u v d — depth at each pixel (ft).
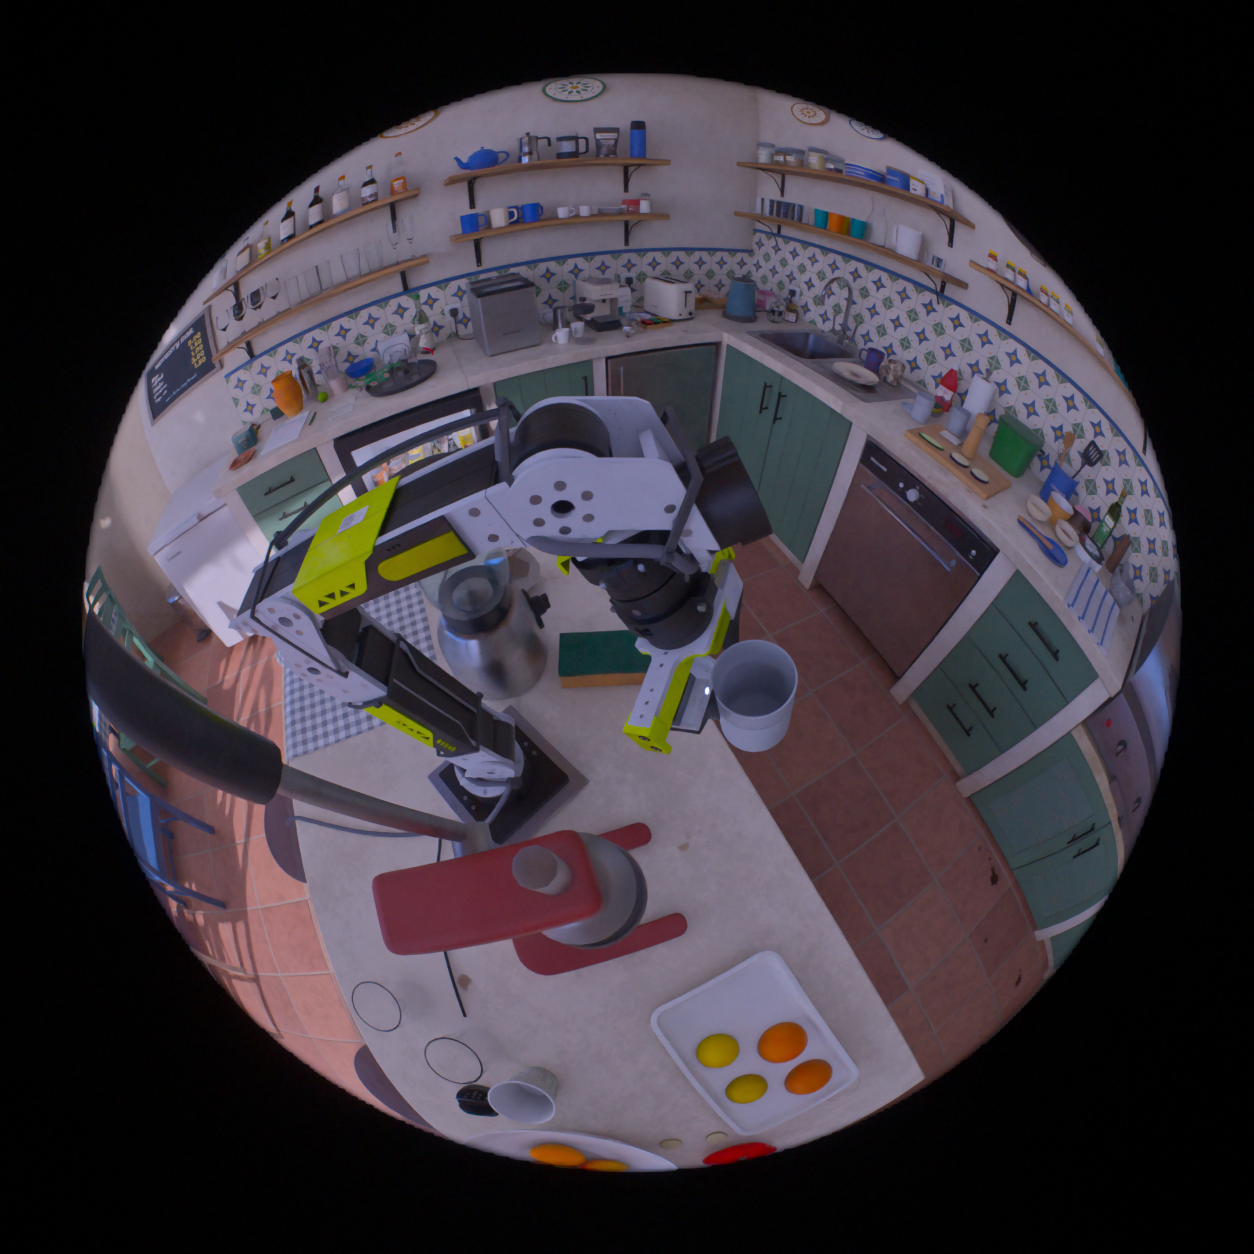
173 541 4.116
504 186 4.326
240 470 4.112
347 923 1.587
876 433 4.264
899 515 4.531
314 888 1.667
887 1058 1.122
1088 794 2.662
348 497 5.321
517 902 0.718
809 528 6.140
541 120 3.397
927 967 3.422
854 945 3.773
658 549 0.770
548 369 5.360
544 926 0.704
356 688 1.089
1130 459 2.326
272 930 3.512
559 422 0.699
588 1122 1.049
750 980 1.510
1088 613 2.673
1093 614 2.666
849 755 5.169
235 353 4.090
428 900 0.706
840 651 6.082
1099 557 3.005
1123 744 2.121
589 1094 1.170
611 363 5.674
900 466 4.240
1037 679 3.305
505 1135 0.839
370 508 0.799
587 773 2.127
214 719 0.358
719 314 6.446
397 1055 1.176
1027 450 3.515
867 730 5.354
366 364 5.442
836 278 4.850
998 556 3.455
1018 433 3.504
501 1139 0.814
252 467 4.120
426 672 1.325
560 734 2.248
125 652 0.237
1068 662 2.887
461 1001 1.426
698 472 0.691
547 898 0.725
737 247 6.543
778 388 5.495
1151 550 2.381
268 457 4.189
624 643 2.389
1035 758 3.443
